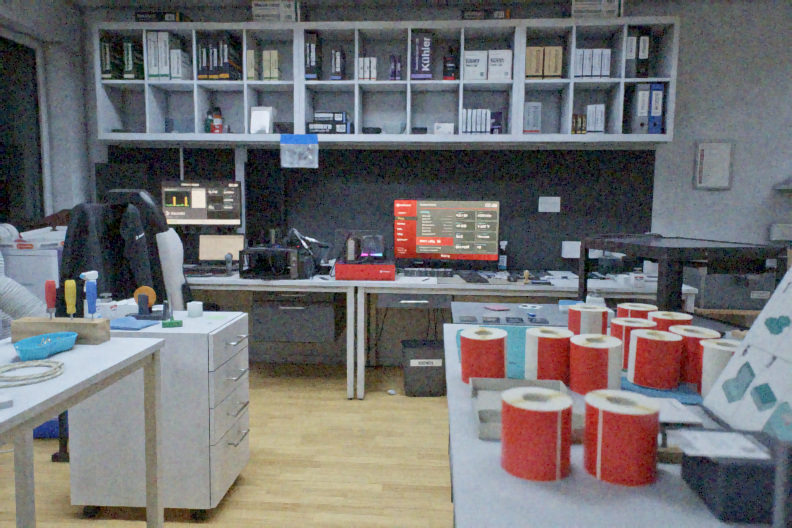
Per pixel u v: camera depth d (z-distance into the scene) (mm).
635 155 4242
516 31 3939
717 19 4129
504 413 872
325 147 4369
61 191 4343
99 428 2308
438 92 4299
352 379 3729
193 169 4476
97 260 2704
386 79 4316
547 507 776
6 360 1712
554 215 4321
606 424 839
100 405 2299
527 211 4332
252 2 4049
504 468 876
